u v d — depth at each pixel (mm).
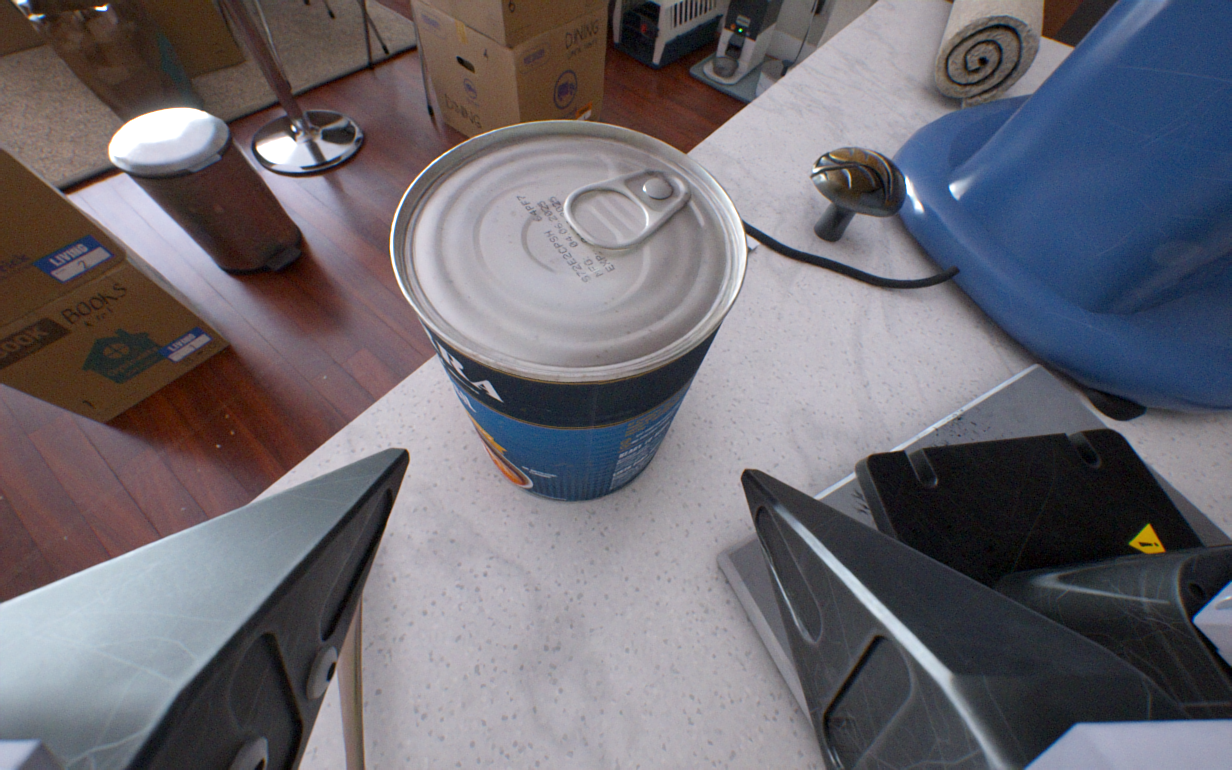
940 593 61
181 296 1159
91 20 1287
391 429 196
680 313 103
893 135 346
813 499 87
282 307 1285
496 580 169
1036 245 227
